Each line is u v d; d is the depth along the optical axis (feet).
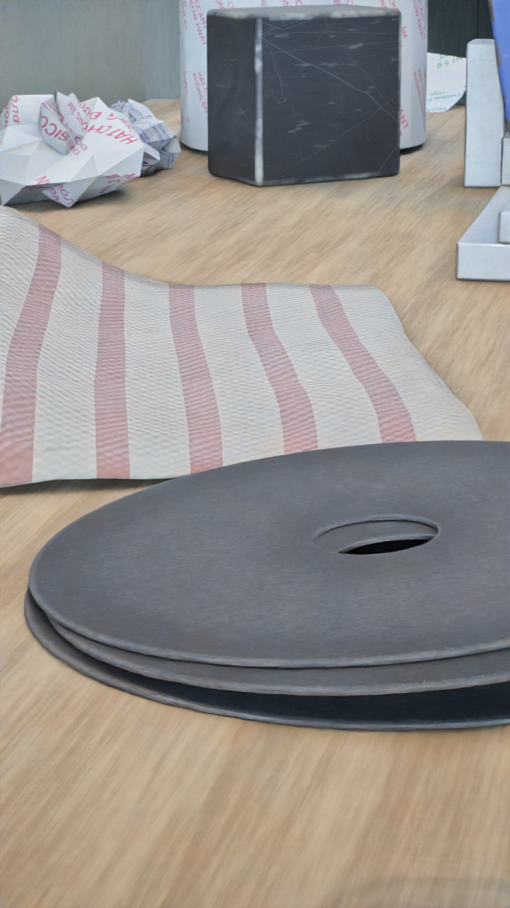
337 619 1.118
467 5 8.891
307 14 2.849
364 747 1.019
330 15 2.863
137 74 3.995
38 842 0.921
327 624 1.112
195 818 0.944
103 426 1.541
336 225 2.558
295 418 1.606
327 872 0.891
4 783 0.982
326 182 2.922
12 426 1.501
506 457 1.385
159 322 1.937
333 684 1.040
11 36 3.285
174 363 1.764
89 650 1.122
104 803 0.960
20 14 3.322
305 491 1.354
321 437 1.553
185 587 1.193
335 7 2.949
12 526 1.373
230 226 2.557
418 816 0.944
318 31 2.859
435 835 0.925
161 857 0.906
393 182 2.917
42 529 1.366
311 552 1.232
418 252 2.369
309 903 0.864
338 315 1.987
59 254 2.028
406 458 1.406
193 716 1.059
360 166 2.937
